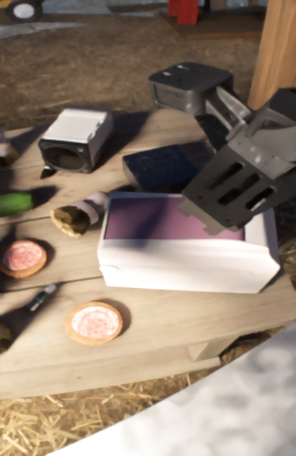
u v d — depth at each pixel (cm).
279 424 57.0
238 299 54.8
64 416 104.8
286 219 145.9
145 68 214.8
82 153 64.8
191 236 43.6
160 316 53.6
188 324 52.8
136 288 56.4
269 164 26.7
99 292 56.1
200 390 61.6
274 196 27.3
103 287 56.6
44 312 54.4
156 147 74.1
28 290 56.5
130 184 68.3
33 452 97.4
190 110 26.4
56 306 54.9
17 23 273.9
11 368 49.3
